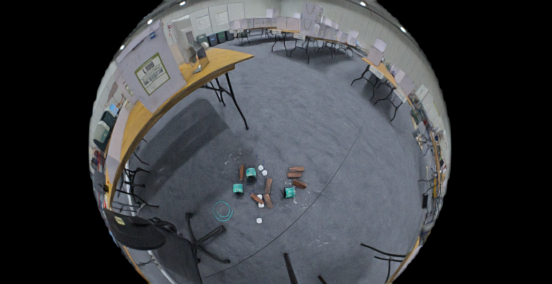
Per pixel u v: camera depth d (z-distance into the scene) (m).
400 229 0.487
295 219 0.808
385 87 2.248
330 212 0.817
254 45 2.780
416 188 0.707
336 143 1.121
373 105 1.525
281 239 0.729
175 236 0.344
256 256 0.650
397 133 1.259
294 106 1.342
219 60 0.504
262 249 0.685
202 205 0.832
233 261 0.608
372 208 0.775
